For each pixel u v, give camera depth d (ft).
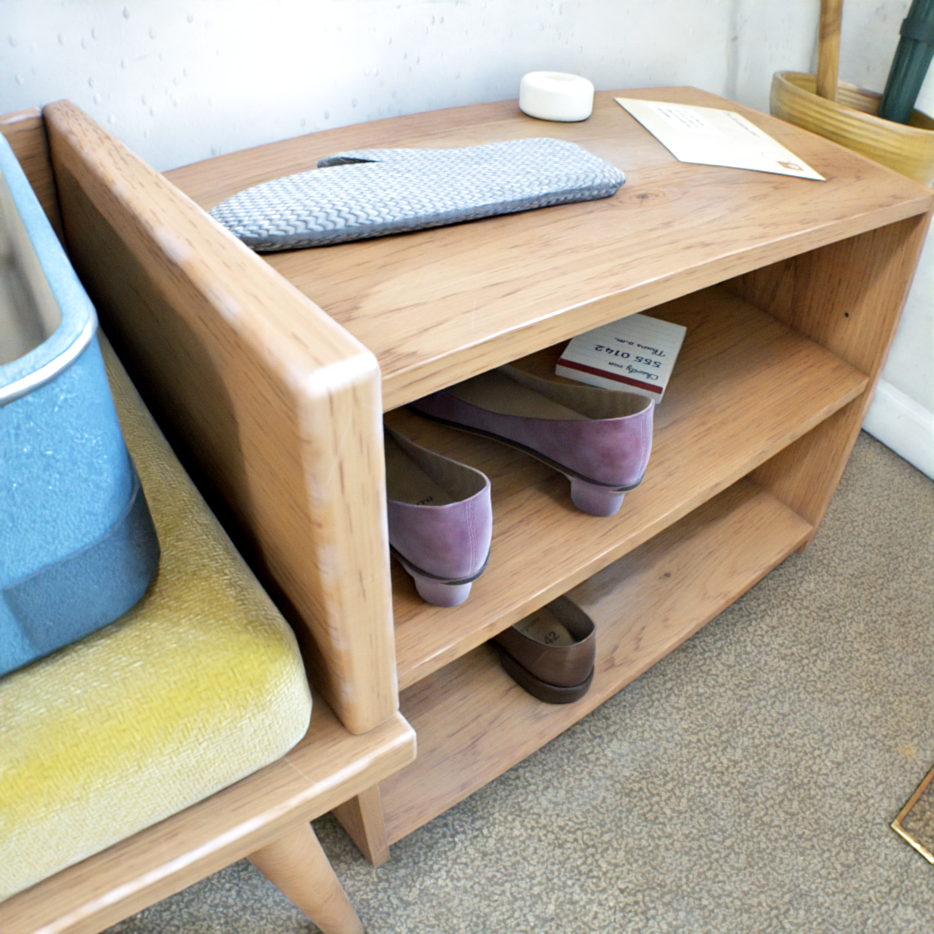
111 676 0.597
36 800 0.534
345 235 1.125
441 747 1.922
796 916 1.681
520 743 1.941
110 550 0.569
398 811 1.778
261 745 0.684
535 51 1.913
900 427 3.096
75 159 0.956
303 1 1.439
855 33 2.474
